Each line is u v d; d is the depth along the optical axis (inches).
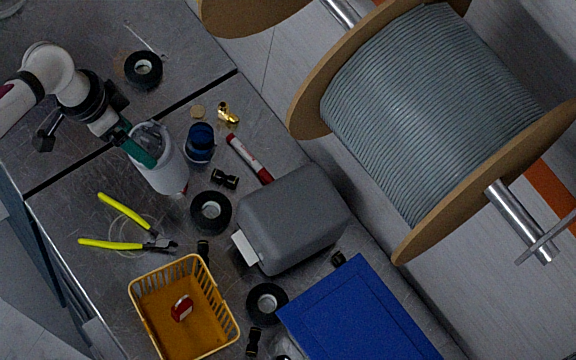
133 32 68.13
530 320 50.86
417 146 31.32
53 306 95.48
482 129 30.64
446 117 30.91
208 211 62.75
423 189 31.56
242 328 59.43
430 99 31.15
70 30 67.63
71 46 67.02
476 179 29.03
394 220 59.40
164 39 68.39
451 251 54.82
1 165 62.24
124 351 57.61
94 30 67.91
